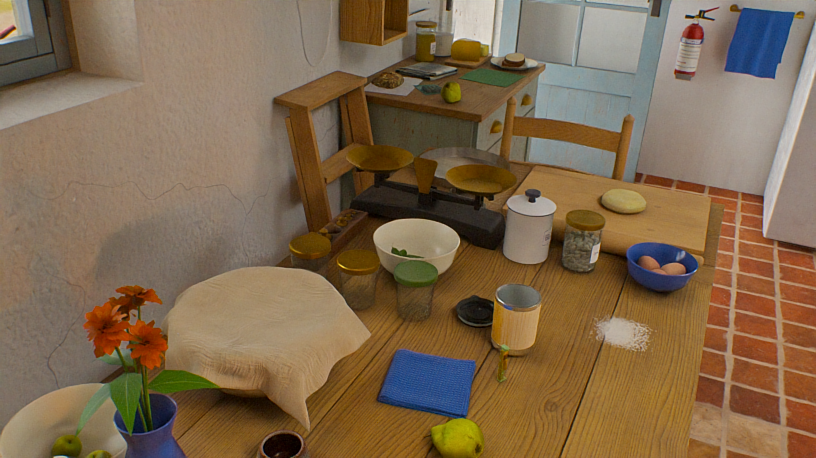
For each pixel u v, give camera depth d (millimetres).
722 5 3683
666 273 1543
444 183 2003
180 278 1945
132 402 751
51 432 1061
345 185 2663
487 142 2488
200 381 836
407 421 1157
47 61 1655
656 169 4173
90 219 1603
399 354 1297
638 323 1435
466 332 1386
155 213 1791
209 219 2000
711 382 2485
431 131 2416
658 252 1607
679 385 1265
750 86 3782
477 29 4115
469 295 1507
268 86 2116
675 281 1486
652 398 1230
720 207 1962
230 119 1982
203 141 1898
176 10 1699
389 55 2819
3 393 1492
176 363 1113
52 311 1563
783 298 3005
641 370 1299
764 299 2992
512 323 1283
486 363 1301
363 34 2377
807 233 3323
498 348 1325
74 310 1620
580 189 1987
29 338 1523
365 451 1094
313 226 2294
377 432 1132
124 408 746
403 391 1213
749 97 3805
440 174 2096
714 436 2244
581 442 1129
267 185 2230
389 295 1495
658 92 3993
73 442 1033
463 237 1743
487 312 1428
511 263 1636
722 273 3177
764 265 3258
